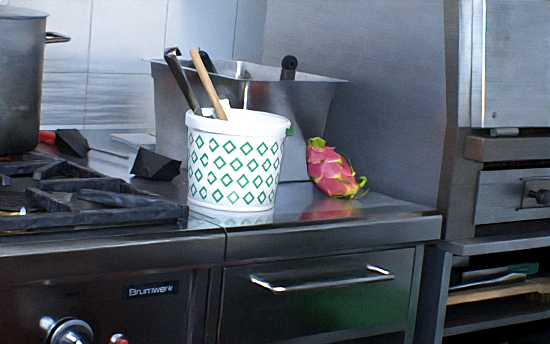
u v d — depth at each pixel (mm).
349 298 2073
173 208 1841
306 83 2215
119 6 2749
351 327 2090
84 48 2714
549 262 2751
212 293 1884
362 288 2088
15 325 1686
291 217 1958
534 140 2204
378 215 2046
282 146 1993
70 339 1702
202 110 2064
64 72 2694
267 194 1984
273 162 1975
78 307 1745
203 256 1814
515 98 2182
